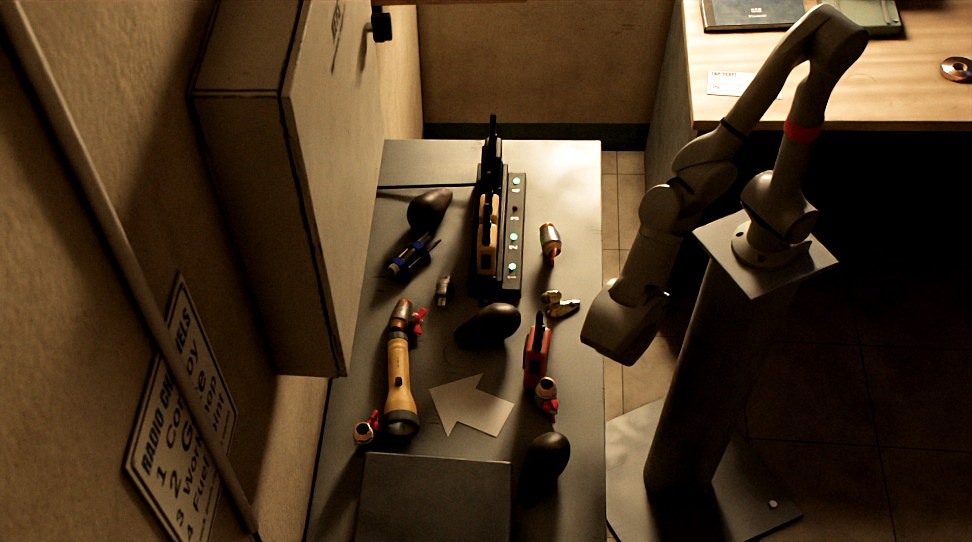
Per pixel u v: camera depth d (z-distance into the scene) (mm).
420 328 1680
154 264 829
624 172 2993
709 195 1381
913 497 2307
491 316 1607
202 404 931
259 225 1020
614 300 1468
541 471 1456
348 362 1252
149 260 817
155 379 834
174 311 873
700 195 1378
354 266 1262
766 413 2480
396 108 2391
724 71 2128
